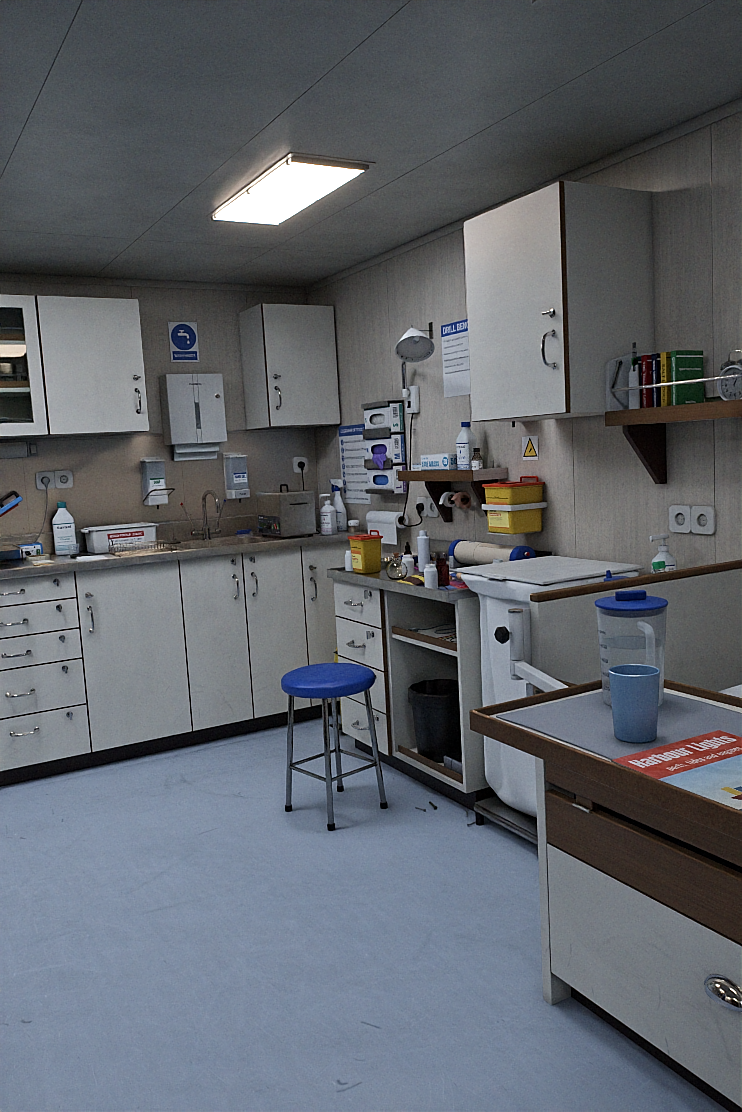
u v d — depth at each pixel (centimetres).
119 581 383.1
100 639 381.0
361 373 437.8
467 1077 184.9
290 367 444.2
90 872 288.0
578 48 206.3
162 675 395.7
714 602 224.3
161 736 397.6
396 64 209.4
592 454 306.0
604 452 301.0
